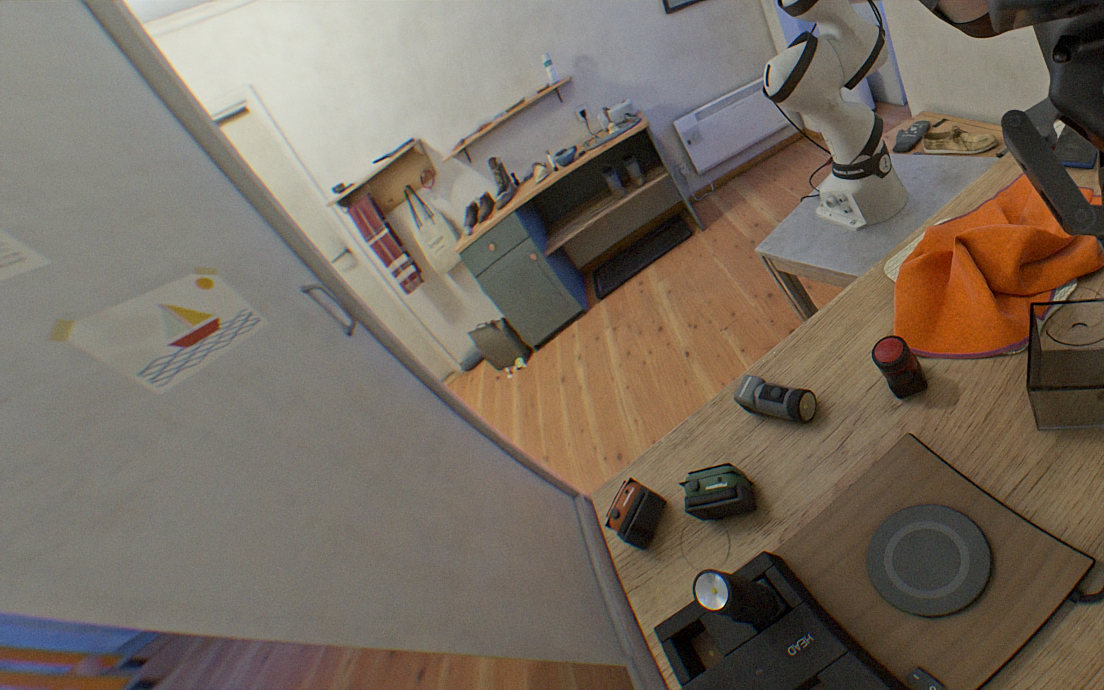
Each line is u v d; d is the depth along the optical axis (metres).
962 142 1.496
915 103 1.983
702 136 2.321
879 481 0.243
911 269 0.433
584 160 1.449
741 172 2.643
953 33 1.611
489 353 0.911
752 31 2.556
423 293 0.699
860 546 0.194
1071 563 0.177
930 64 1.781
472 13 0.982
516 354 1.028
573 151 1.429
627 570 0.127
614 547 0.141
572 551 0.343
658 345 1.311
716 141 2.406
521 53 1.314
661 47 2.064
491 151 1.201
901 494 0.234
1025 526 0.206
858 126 0.760
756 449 0.275
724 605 0.097
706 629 0.103
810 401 0.313
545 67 1.416
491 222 0.997
